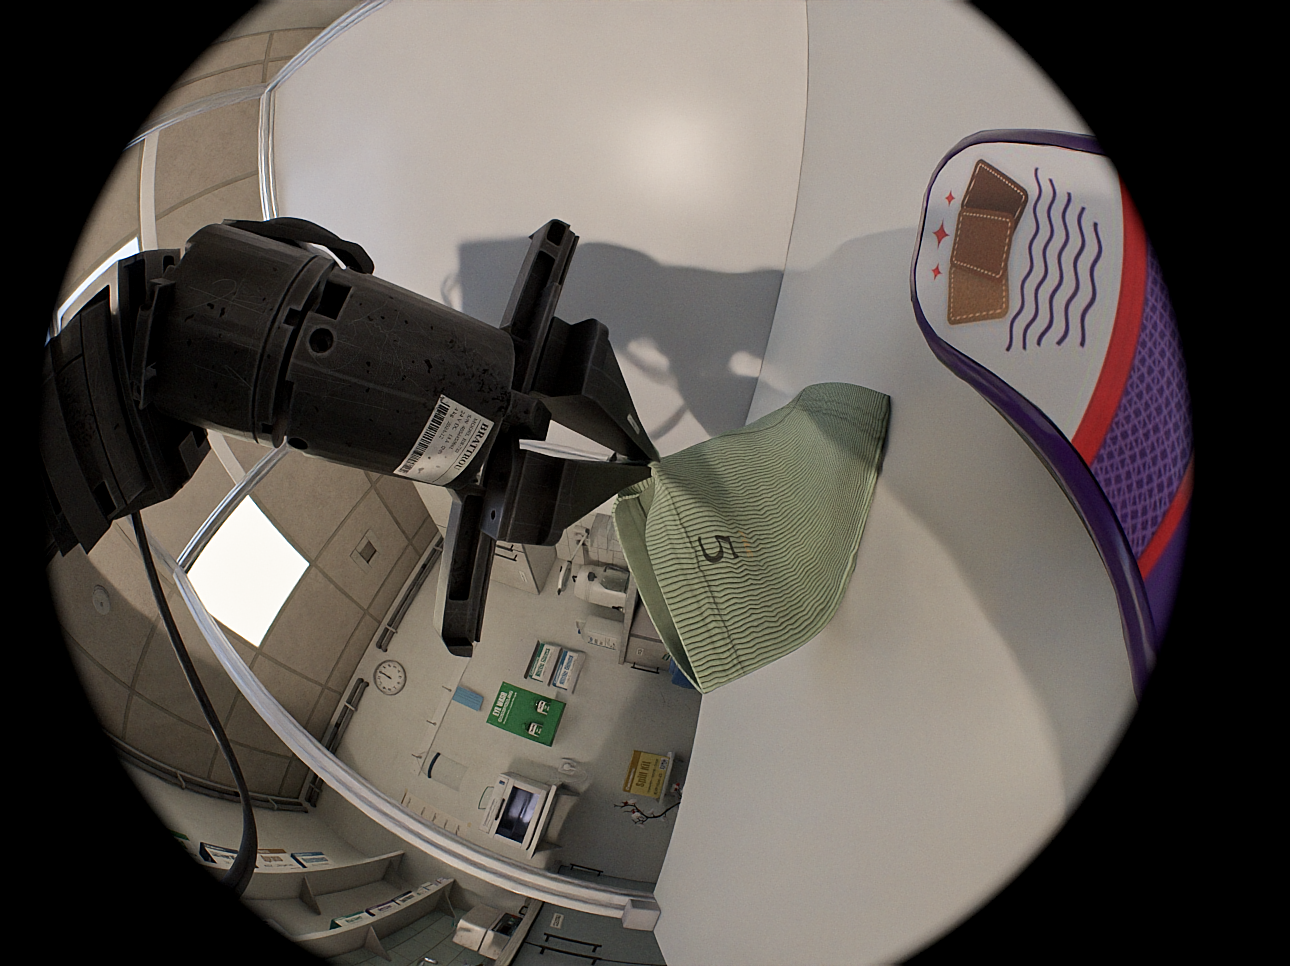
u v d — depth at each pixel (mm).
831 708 107
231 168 409
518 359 126
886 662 86
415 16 148
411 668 1736
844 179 160
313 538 1374
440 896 612
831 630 133
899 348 116
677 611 128
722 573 140
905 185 92
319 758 200
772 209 304
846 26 69
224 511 443
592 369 111
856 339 161
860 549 129
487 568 119
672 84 232
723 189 305
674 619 126
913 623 80
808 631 134
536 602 2162
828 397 189
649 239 367
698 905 91
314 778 981
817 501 175
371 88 238
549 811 1104
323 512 1436
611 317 446
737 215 321
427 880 728
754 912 53
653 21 173
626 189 332
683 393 493
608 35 195
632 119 272
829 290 205
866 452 134
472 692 1644
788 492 193
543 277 128
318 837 605
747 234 332
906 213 97
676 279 391
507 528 103
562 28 191
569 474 108
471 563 116
